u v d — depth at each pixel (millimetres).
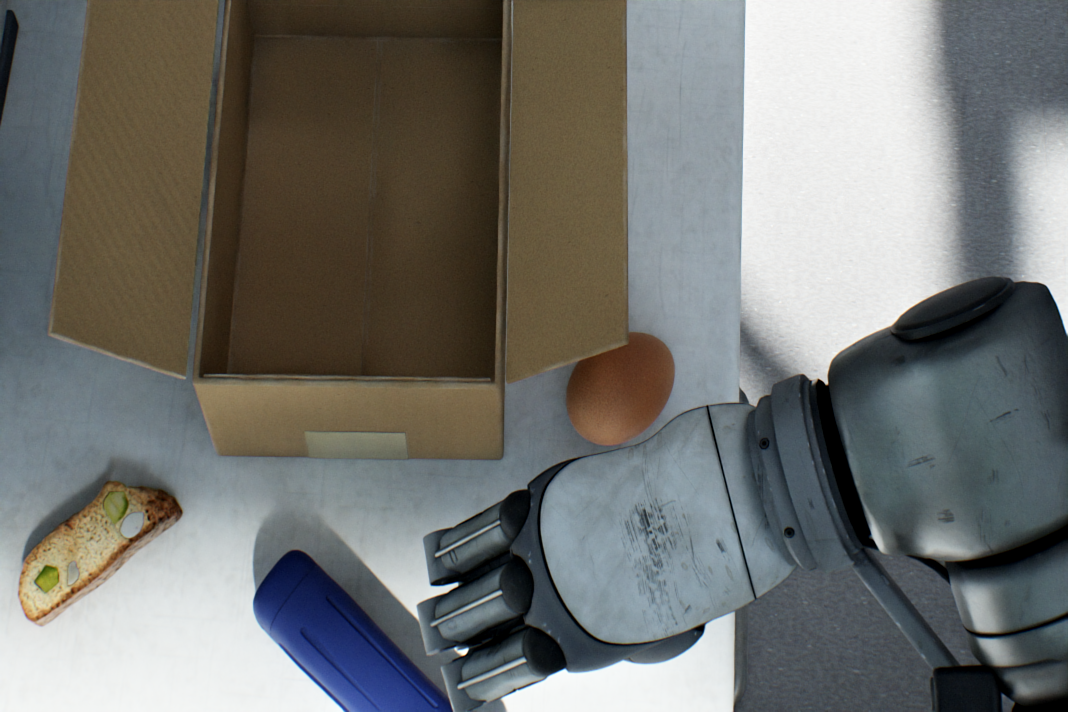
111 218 946
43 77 1108
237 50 1058
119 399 1035
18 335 1048
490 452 1015
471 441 1004
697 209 1083
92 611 990
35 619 976
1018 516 781
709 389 1042
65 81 1108
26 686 975
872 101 2103
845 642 1874
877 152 2079
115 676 978
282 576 966
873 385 801
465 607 828
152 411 1032
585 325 928
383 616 992
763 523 818
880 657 1869
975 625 806
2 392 1035
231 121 1041
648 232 1077
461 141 1092
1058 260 2034
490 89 1105
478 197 1079
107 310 930
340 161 1086
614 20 981
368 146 1090
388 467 1023
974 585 800
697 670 984
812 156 2076
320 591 964
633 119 1104
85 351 1045
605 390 997
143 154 969
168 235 964
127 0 991
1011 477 781
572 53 991
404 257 1064
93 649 983
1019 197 2061
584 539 809
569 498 816
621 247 930
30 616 976
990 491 782
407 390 953
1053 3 2154
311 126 1094
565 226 956
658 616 808
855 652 1871
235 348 1042
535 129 990
